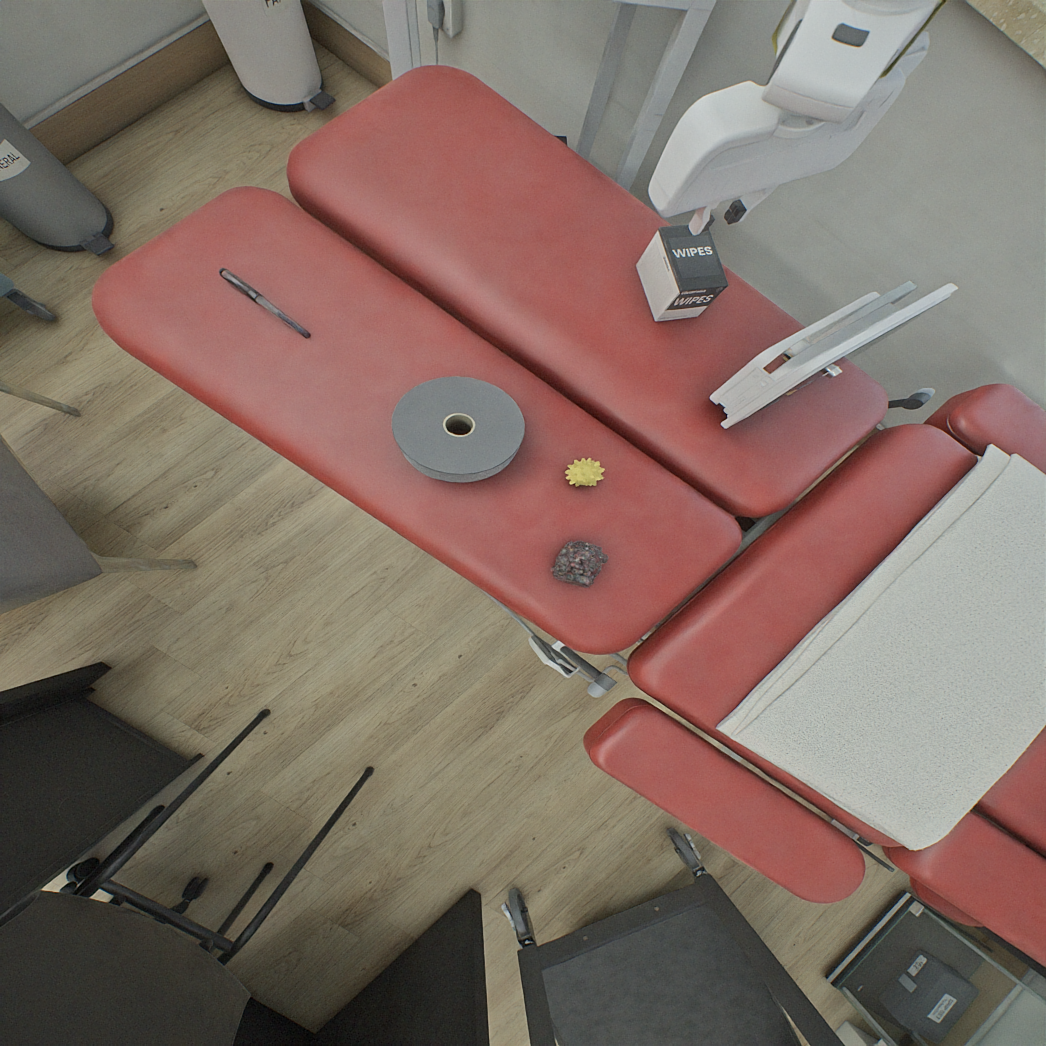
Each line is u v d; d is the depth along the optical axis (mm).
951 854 533
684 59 540
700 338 524
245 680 1063
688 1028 948
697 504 521
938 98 616
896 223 768
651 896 1147
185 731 1044
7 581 603
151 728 1036
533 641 787
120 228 1073
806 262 914
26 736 829
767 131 298
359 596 1099
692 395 521
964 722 519
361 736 1086
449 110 505
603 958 934
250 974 1038
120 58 986
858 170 735
